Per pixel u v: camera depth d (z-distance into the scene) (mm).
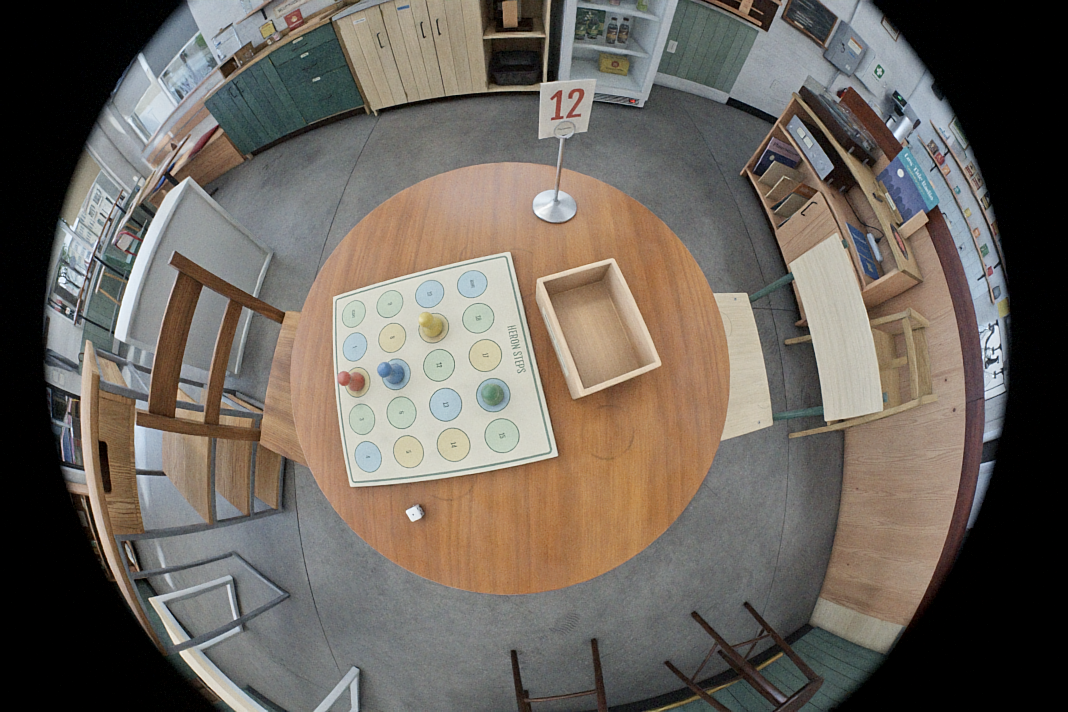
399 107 1600
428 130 1499
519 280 396
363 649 724
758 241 1298
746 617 750
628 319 350
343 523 928
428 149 1443
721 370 363
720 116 1659
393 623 798
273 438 592
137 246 947
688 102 1681
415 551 299
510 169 453
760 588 799
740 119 1685
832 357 428
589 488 325
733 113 1705
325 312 384
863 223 781
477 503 320
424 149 1444
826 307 441
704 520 937
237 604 663
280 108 1239
